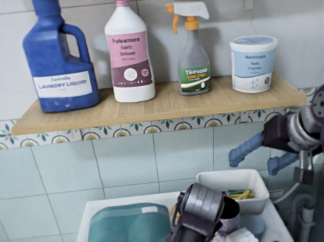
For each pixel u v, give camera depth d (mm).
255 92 724
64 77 682
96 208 934
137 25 660
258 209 829
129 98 732
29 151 940
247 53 680
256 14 792
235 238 666
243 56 689
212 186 945
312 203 1068
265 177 1048
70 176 994
